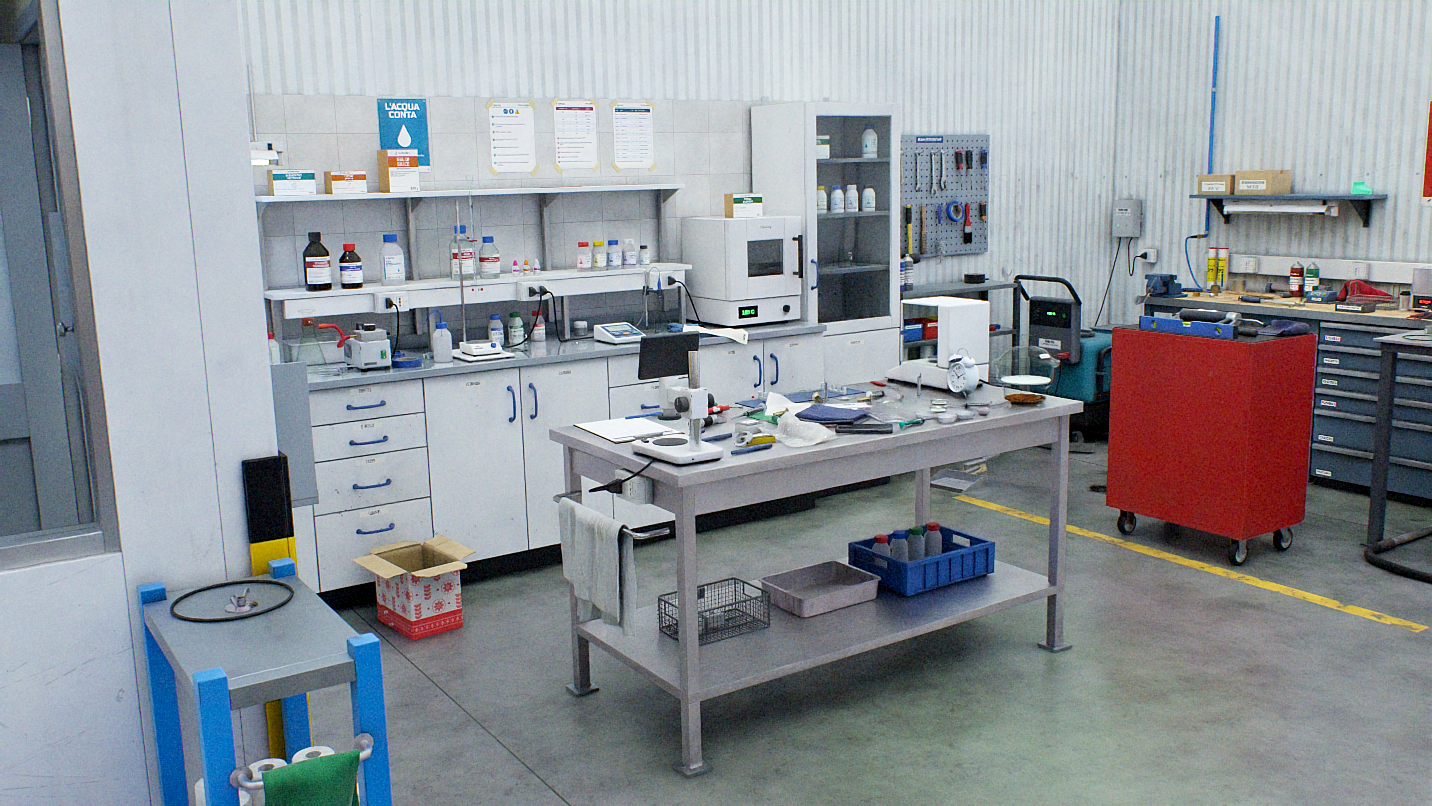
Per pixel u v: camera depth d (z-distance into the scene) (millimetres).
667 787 3280
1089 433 7358
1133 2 7349
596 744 3536
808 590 4095
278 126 4832
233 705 1578
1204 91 7027
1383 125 6208
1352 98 6329
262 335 2002
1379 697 3723
